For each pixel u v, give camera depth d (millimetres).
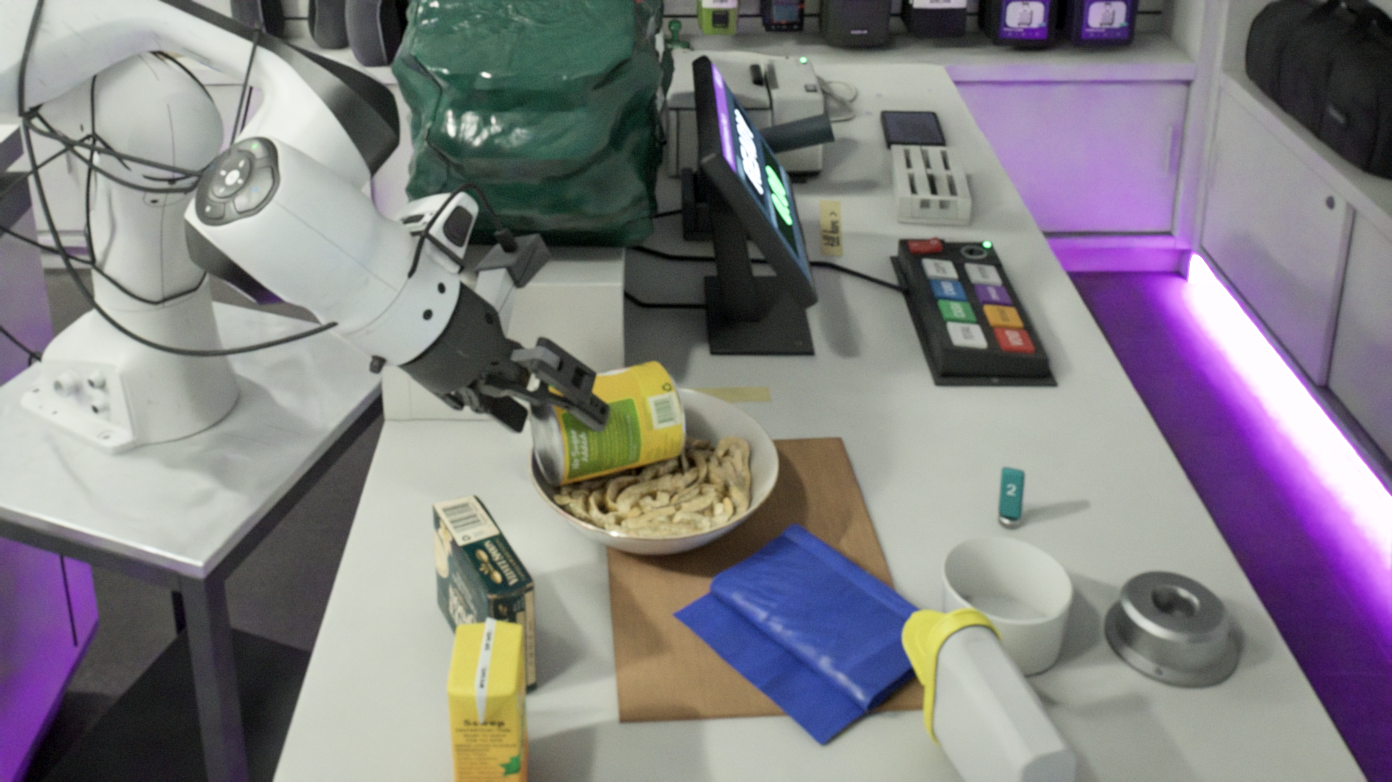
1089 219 3086
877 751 880
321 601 2196
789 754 880
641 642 969
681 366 1312
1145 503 1106
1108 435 1193
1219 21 2903
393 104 1023
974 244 1477
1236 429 2574
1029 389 1262
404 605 1015
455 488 1144
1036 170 3057
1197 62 2936
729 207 1344
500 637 842
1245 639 964
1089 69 2953
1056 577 970
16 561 1755
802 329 1358
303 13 3233
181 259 1351
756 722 905
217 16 1006
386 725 909
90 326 1387
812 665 929
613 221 1187
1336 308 2453
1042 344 1334
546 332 1203
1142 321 2947
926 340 1339
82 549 1261
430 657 966
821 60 3013
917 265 1418
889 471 1153
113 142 1245
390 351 940
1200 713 903
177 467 1335
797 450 1176
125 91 1257
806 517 1093
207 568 1210
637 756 881
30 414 1420
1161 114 3003
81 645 1951
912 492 1126
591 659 961
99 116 1261
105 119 1253
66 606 1903
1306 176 2537
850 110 1919
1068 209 3081
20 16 958
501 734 814
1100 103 3002
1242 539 2285
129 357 1355
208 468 1332
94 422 1393
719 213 1338
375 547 1077
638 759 879
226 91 3070
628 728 903
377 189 3147
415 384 1226
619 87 1168
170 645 1681
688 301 1428
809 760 875
